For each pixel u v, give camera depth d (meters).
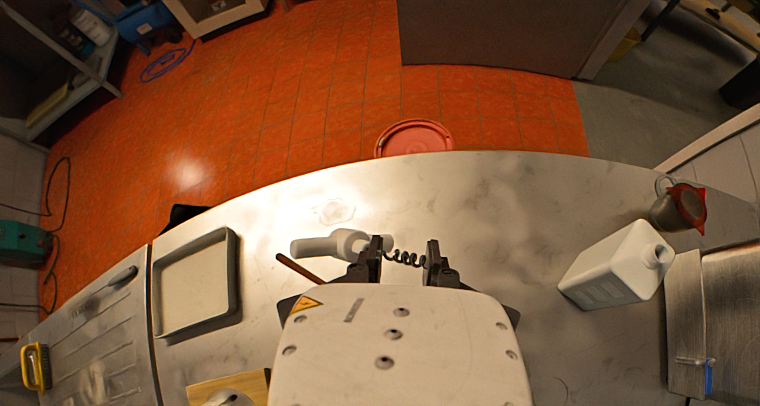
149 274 0.334
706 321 0.416
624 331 0.521
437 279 0.164
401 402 0.084
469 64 0.999
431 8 0.568
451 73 1.012
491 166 0.420
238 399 0.397
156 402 0.384
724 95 1.181
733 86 1.042
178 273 0.344
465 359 0.104
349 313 0.104
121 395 0.352
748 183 0.518
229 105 0.769
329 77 0.885
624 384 0.543
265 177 0.989
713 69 1.136
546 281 0.479
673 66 1.118
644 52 1.071
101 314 0.297
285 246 0.390
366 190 0.396
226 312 0.368
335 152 1.038
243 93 0.768
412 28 0.681
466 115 1.100
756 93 0.946
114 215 0.704
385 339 0.099
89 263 0.709
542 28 0.715
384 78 0.958
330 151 1.031
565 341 0.506
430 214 0.424
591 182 0.451
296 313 0.101
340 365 0.088
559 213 0.457
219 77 0.656
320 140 1.002
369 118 1.019
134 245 0.832
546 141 1.194
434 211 0.424
